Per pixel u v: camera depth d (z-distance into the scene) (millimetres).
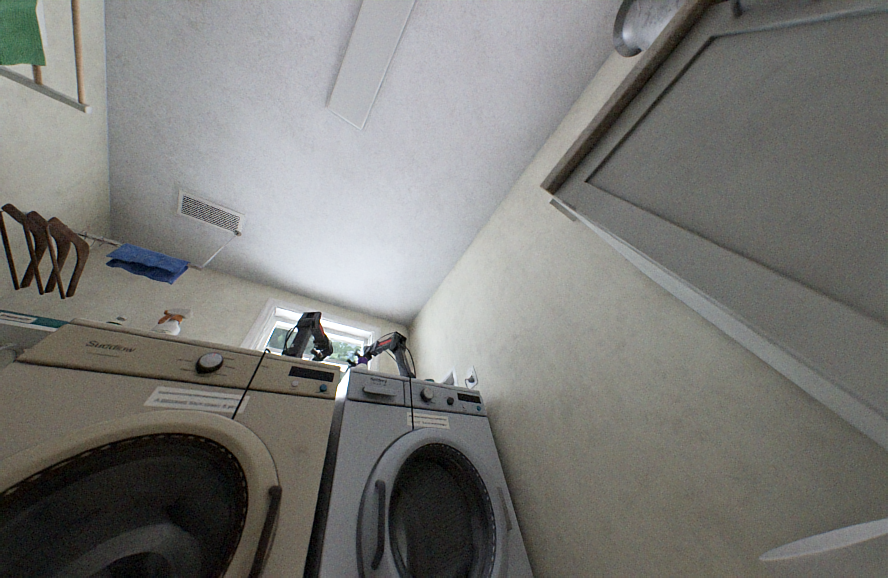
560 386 1022
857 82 269
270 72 1257
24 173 1020
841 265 237
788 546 476
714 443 638
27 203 1072
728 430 627
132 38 1108
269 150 1448
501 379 1293
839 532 458
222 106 1297
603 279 1034
